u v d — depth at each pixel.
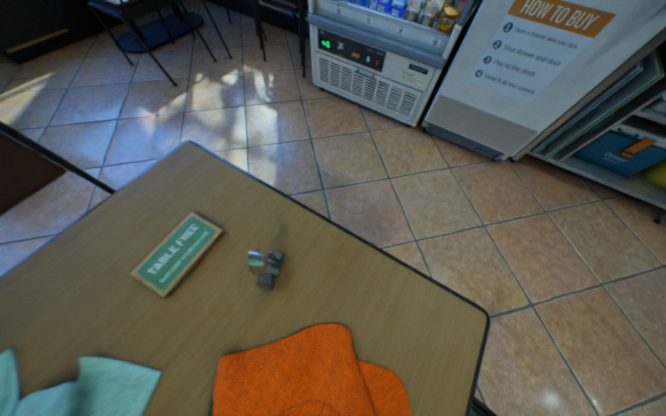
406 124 1.593
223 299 0.341
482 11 0.917
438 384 0.302
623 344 0.978
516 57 0.969
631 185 1.257
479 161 1.466
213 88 1.706
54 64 1.759
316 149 1.451
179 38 2.032
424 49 1.165
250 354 0.305
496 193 1.346
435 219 1.239
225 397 0.274
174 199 0.421
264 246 0.384
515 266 1.128
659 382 0.916
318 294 0.351
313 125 1.559
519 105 1.099
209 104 1.615
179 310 0.331
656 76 0.876
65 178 1.257
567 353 0.951
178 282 0.343
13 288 0.335
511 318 1.008
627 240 1.231
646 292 1.095
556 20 0.831
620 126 1.133
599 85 0.987
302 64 1.723
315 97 1.710
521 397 0.871
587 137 1.192
